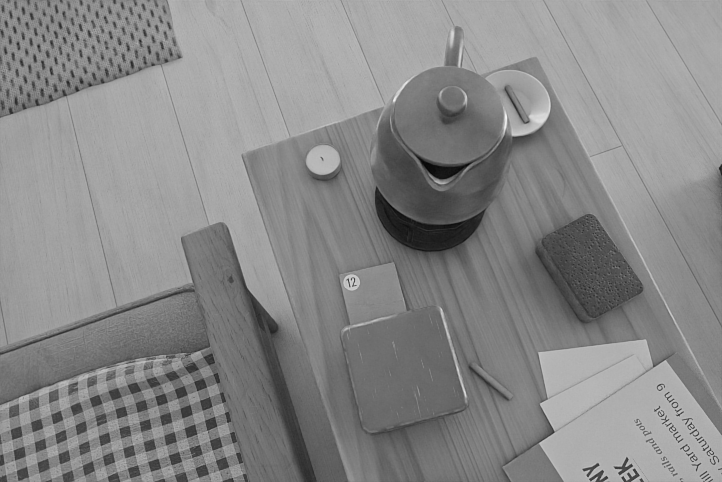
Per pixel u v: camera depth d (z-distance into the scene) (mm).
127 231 1488
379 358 547
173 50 1635
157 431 915
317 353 653
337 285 676
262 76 1612
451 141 510
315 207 704
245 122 1572
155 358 962
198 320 999
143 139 1563
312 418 1346
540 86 723
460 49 558
